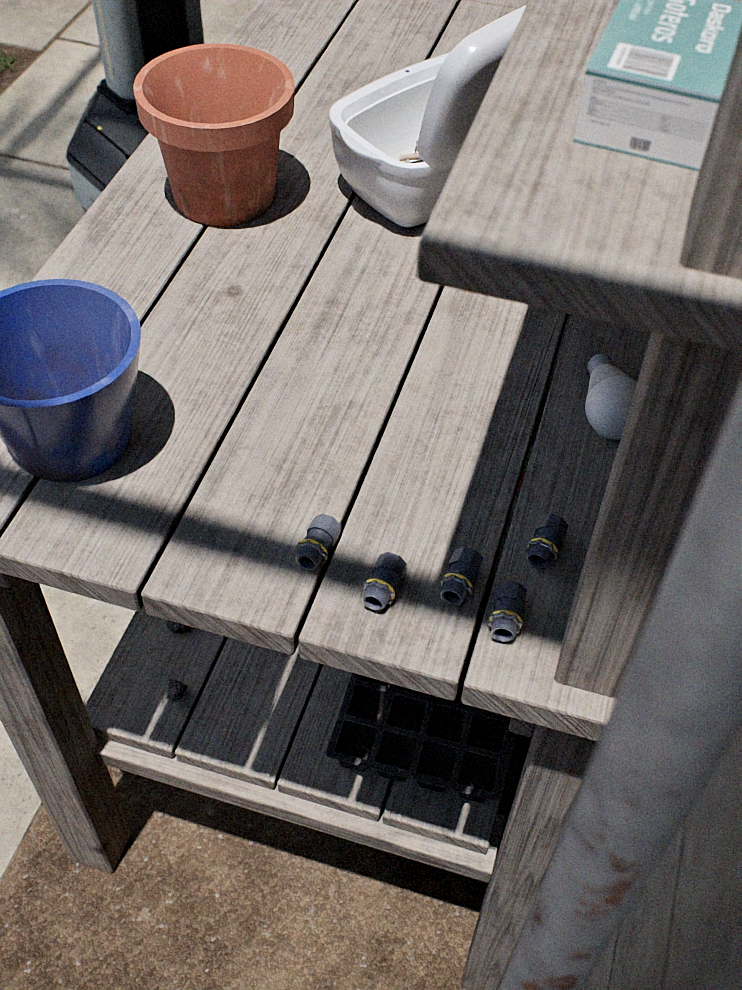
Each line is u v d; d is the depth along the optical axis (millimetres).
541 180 593
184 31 2425
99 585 922
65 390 1038
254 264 1190
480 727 1407
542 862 1133
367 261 1199
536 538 929
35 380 1018
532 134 622
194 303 1147
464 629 899
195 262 1190
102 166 2394
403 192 1171
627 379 1012
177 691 1434
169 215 1242
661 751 370
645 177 598
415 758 1349
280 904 1601
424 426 1043
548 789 1008
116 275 1172
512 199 582
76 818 1477
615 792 406
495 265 551
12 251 2535
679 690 341
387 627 898
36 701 1218
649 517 693
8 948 1551
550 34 695
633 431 642
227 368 1087
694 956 532
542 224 568
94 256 1192
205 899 1603
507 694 861
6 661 1158
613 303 547
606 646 812
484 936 1348
